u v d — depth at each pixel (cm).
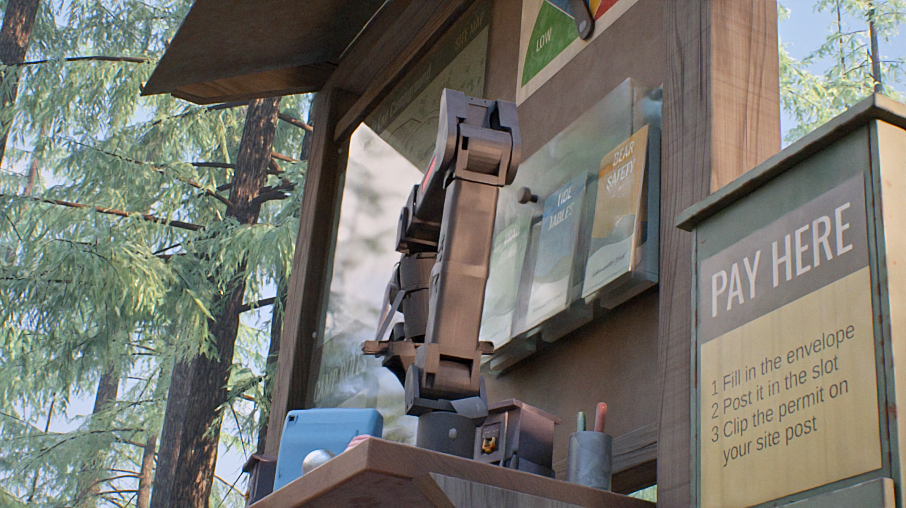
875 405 86.7
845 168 96.1
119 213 1080.3
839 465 88.2
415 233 166.9
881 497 82.5
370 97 269.4
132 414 2117.2
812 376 93.1
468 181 143.2
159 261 893.2
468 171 142.9
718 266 107.2
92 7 1687.9
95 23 1686.7
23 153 2987.9
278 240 815.5
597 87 182.2
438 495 122.2
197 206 1170.4
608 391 157.8
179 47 275.2
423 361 138.8
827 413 90.6
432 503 123.8
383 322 165.9
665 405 139.3
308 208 281.1
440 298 140.3
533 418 147.0
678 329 140.9
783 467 93.3
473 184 143.2
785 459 93.3
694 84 151.6
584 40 189.8
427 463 125.9
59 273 984.8
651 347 151.9
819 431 90.9
